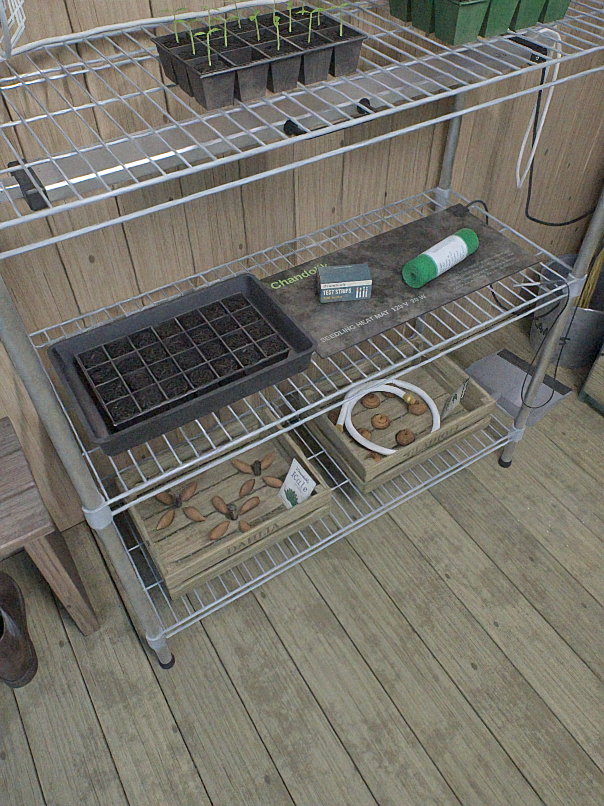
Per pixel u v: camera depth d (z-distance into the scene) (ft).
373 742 4.017
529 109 4.850
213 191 2.127
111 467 4.888
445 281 3.932
